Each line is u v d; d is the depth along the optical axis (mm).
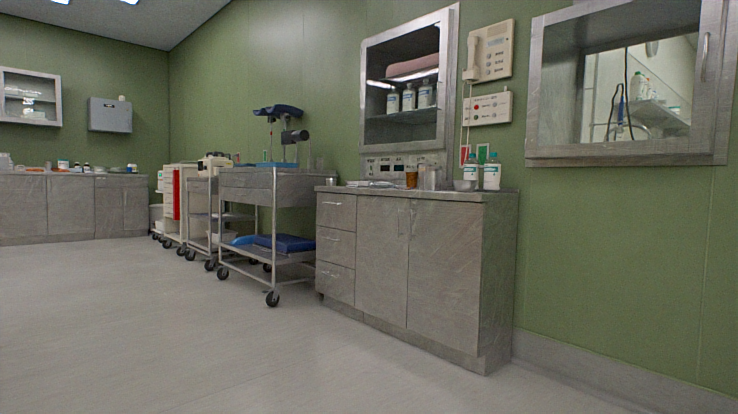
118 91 5384
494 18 1834
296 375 1626
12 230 4316
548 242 1671
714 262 1278
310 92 3008
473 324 1607
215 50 4423
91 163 5230
